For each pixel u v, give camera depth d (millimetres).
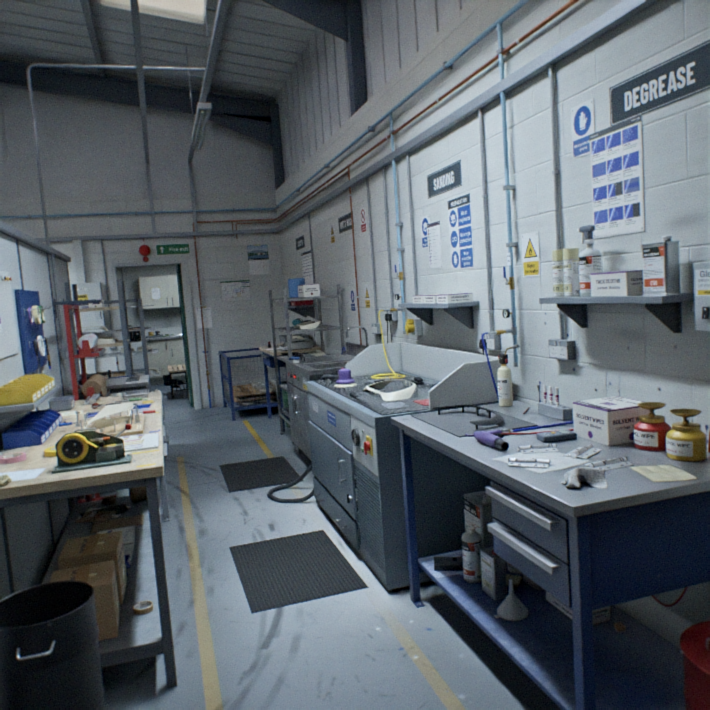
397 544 3178
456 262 3884
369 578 3393
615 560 1846
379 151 4980
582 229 2579
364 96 5452
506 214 3208
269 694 2464
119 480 2409
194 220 8880
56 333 4917
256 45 7329
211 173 9062
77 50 7833
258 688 2507
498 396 3144
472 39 3452
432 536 3231
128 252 8700
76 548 2889
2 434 2935
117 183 8711
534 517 1895
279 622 3002
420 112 4085
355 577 3396
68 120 8481
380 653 2688
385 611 3033
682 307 2243
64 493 2391
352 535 3665
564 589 1842
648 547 1877
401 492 3164
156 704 2452
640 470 1970
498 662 2565
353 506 3575
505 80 3090
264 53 7554
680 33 2139
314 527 4189
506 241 3318
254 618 3056
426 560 3092
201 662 2715
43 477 2400
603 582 1839
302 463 5795
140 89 5681
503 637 2378
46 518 3886
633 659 2187
